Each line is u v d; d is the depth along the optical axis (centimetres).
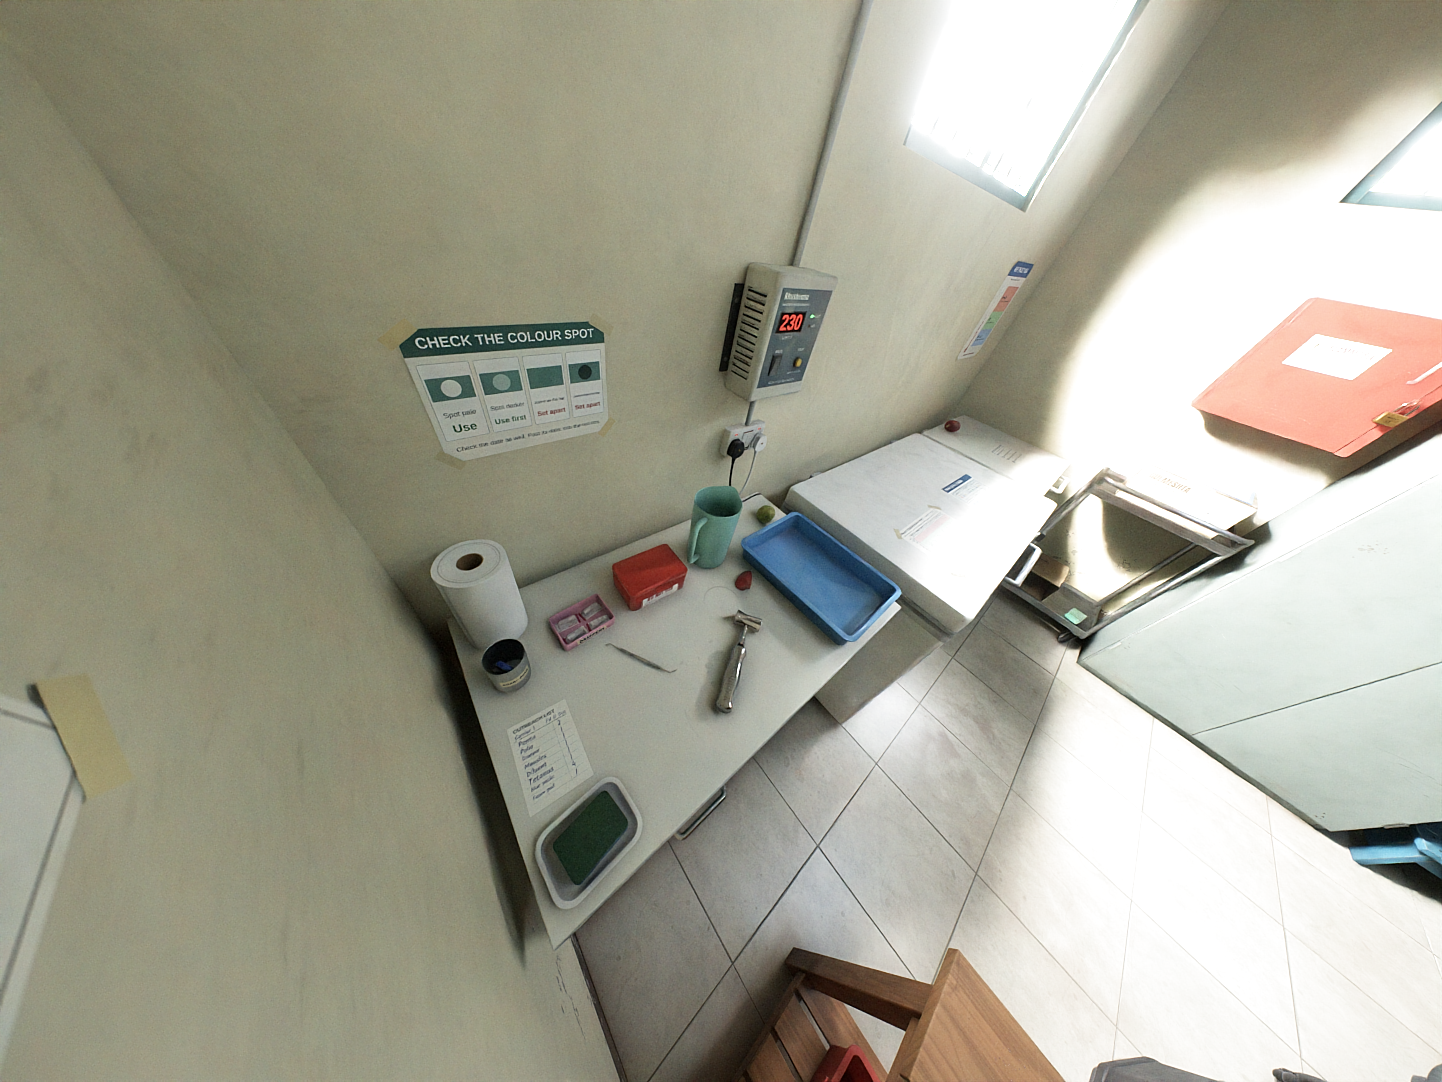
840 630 84.1
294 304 39.4
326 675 30.3
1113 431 186.1
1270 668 144.8
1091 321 179.6
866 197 80.5
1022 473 170.3
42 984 9.8
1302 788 148.7
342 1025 18.1
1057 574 206.0
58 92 26.5
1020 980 105.2
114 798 13.0
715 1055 87.7
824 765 139.0
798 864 116.3
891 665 117.3
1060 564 213.7
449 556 62.8
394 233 40.7
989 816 135.2
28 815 10.7
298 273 38.3
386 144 36.7
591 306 58.5
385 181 38.1
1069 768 153.4
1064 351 190.1
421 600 72.7
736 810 124.2
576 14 39.2
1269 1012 108.6
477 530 70.8
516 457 66.5
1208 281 151.3
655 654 78.4
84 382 19.1
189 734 16.7
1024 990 103.9
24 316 17.4
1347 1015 110.8
